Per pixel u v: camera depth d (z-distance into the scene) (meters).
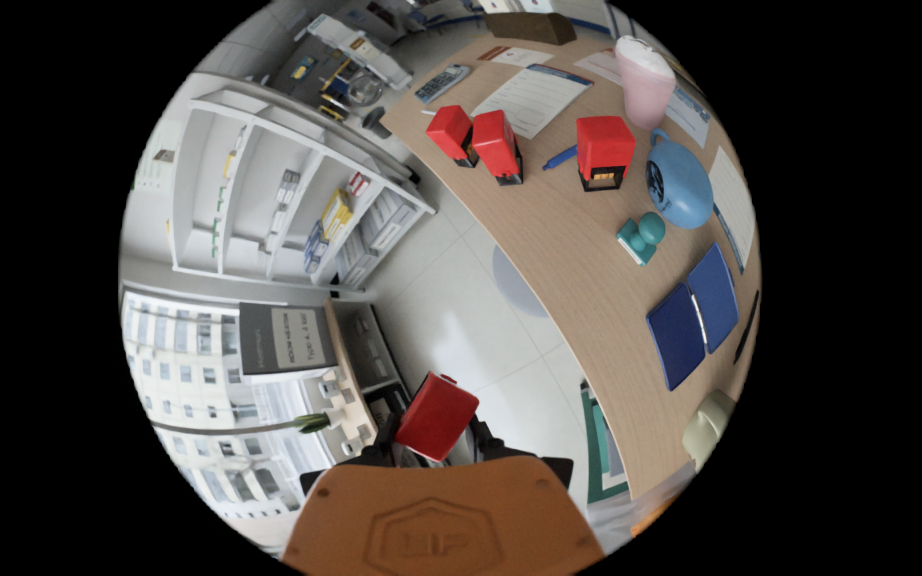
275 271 1.324
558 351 0.782
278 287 1.371
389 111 0.484
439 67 0.391
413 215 1.216
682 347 0.090
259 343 0.718
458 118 0.210
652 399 0.106
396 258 1.443
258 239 1.016
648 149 0.123
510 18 0.161
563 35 0.138
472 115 0.287
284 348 0.829
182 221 0.356
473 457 0.091
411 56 2.177
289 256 1.311
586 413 0.453
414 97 0.421
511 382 0.885
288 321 0.935
